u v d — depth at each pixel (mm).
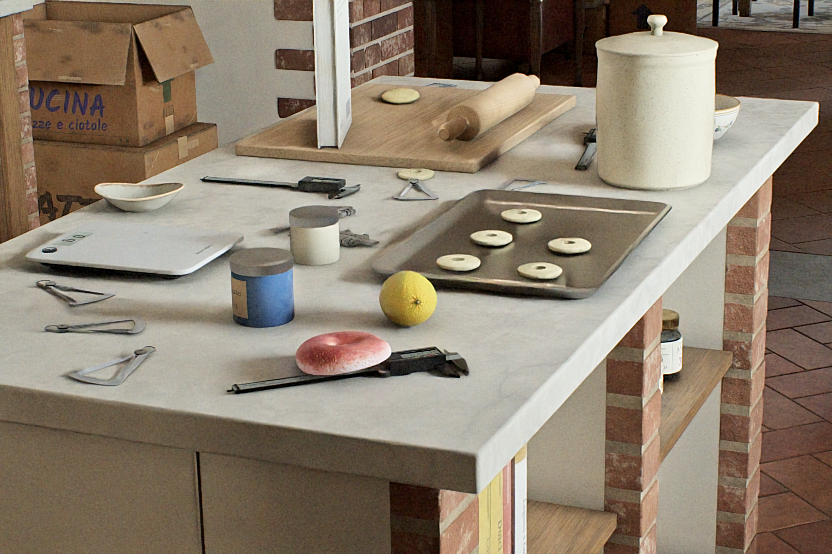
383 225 2237
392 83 3145
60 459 1781
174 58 4970
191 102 5196
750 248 2879
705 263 2918
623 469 2321
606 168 2404
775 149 2620
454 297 1947
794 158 6381
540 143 2666
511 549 2021
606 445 2322
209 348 1799
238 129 5345
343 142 2615
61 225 2264
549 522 2318
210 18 5274
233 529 1722
